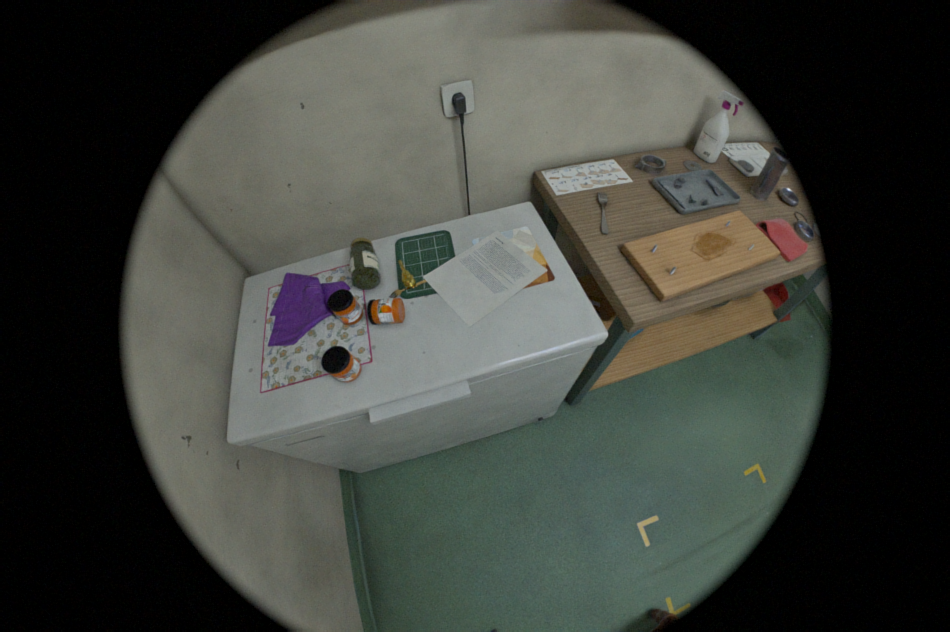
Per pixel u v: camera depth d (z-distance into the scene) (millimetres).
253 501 758
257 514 754
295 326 817
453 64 708
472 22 633
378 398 705
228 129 664
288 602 710
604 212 912
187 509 532
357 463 1186
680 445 1364
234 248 956
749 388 1462
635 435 1408
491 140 914
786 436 1314
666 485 1285
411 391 711
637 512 1244
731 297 775
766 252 771
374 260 843
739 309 1454
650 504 1254
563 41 711
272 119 688
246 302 881
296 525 903
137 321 541
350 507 1307
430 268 887
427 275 871
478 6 603
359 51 626
